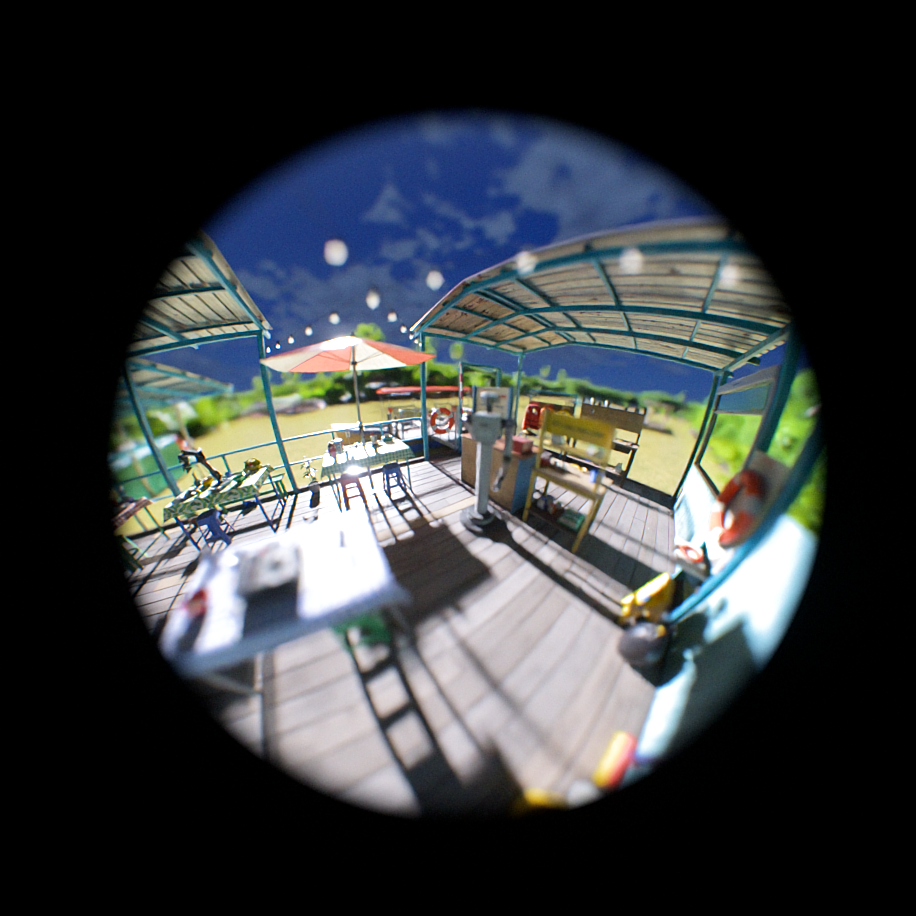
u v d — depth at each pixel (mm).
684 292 767
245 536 1515
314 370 2199
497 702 651
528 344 4264
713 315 741
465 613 1218
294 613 513
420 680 757
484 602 1307
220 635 305
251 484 1409
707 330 1025
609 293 1245
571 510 1972
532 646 959
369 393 35935
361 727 460
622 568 1469
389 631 1031
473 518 2159
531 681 747
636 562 1504
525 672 803
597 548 1766
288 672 593
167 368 1132
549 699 634
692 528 1289
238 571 513
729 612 407
